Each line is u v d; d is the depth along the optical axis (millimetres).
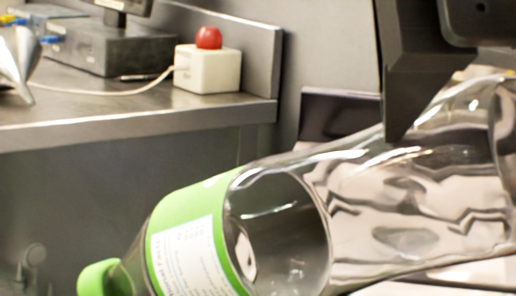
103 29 2193
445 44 373
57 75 2120
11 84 1884
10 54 1883
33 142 1775
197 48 2058
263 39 2029
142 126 1889
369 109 1687
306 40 1987
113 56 2123
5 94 1946
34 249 2776
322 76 1968
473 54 374
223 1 2141
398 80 398
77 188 2595
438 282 1178
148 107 1921
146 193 2394
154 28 2240
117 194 2475
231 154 2064
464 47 374
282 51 2036
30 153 2738
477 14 354
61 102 1915
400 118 432
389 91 407
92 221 2563
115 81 2101
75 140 1820
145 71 2173
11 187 2828
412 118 433
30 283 2811
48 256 2728
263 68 2037
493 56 3666
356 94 1720
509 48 3614
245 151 2058
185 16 2187
